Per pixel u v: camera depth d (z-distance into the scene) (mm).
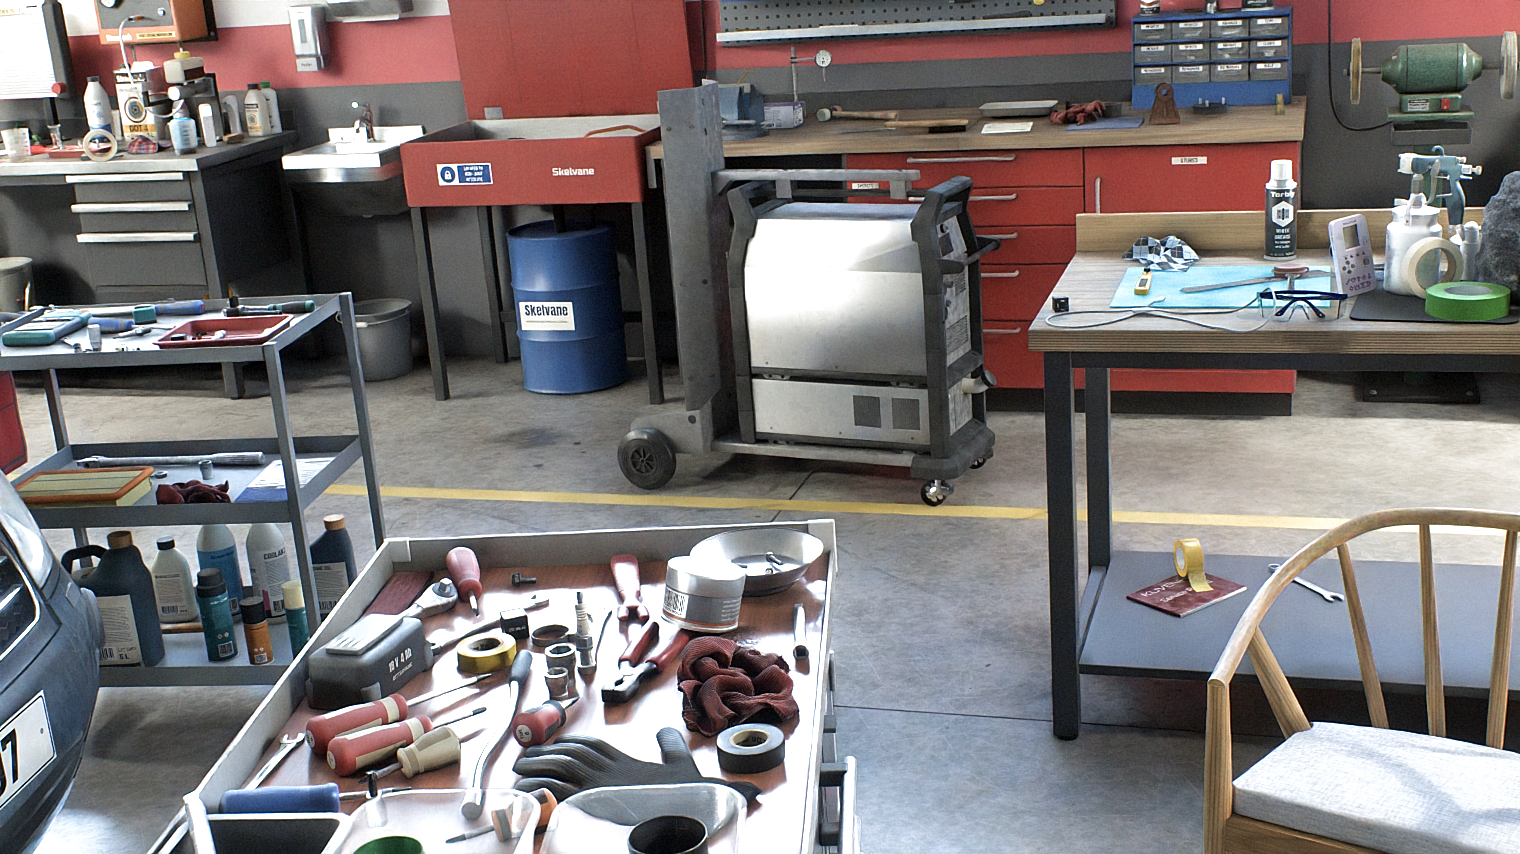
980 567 4453
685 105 4972
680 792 1544
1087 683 3783
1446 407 5413
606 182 5872
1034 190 5401
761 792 1550
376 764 1649
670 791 1546
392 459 5695
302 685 1807
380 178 6399
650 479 5187
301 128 6840
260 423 6218
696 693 1712
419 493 5343
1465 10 5510
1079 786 3365
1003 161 5402
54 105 7014
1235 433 5322
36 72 6910
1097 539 4000
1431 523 2501
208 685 3726
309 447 4019
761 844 1466
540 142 5898
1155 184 5288
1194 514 4698
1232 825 2391
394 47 6621
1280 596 3726
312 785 1624
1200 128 5188
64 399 6742
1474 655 3393
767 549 2061
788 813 1512
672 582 1862
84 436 6224
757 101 5728
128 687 4129
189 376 6943
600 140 5833
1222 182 5229
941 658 3956
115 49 6977
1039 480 5047
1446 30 5544
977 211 5472
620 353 6353
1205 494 4838
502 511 5130
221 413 6383
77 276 7361
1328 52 5635
